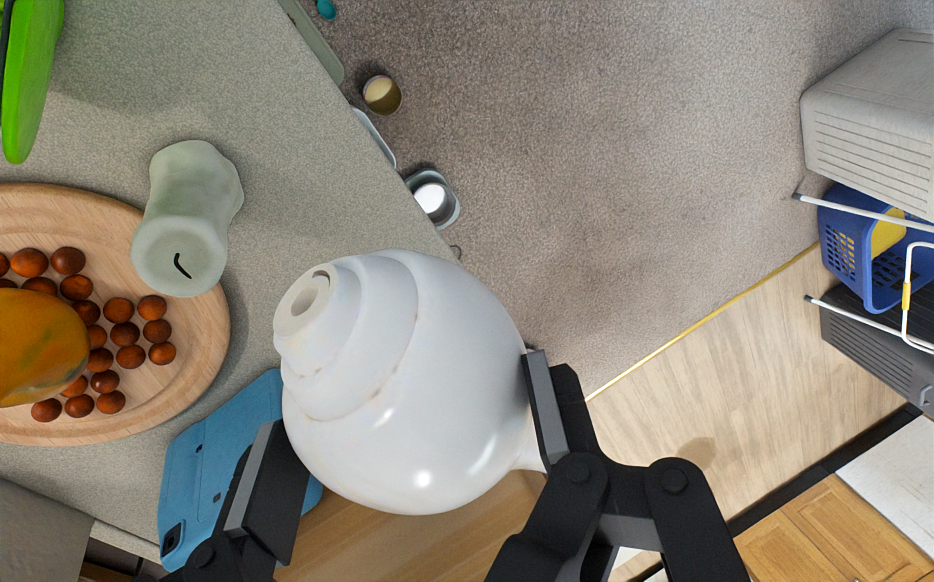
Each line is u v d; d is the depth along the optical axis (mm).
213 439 420
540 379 140
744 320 2195
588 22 1326
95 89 309
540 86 1371
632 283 1862
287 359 136
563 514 108
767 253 2020
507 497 360
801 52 1587
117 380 384
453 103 1319
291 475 159
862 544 2784
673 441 2509
